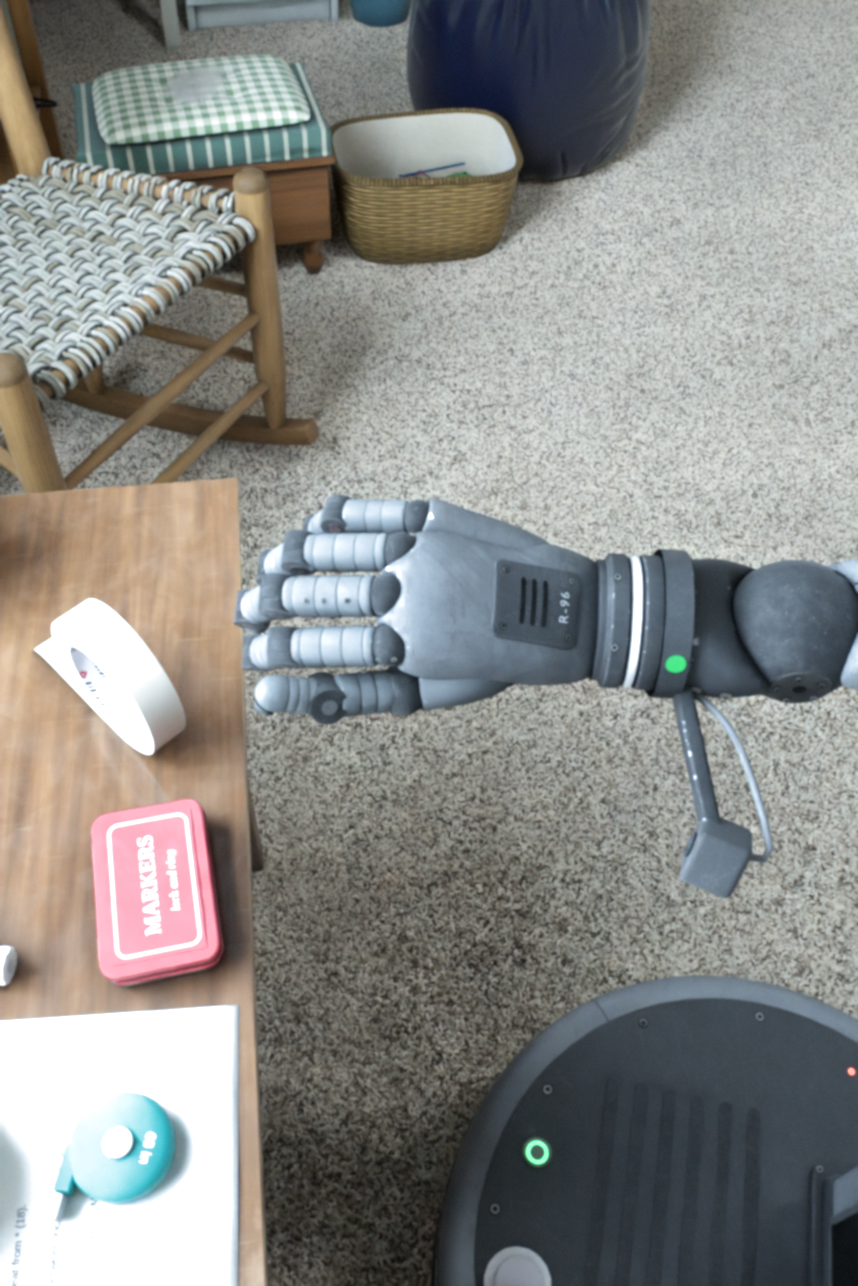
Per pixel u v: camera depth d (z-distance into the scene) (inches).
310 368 66.89
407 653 17.00
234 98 64.69
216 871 23.12
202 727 25.41
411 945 43.82
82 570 28.39
